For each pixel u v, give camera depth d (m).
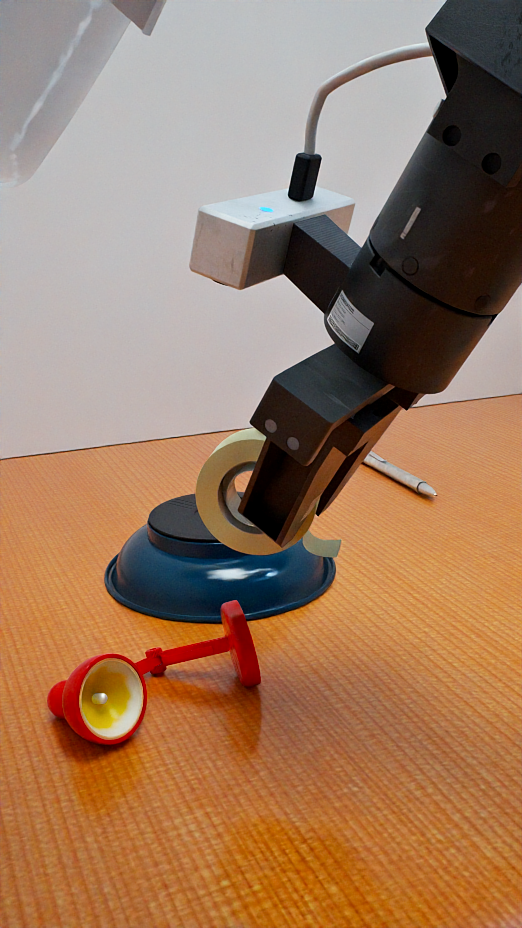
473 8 0.263
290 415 0.303
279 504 0.392
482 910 0.307
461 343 0.329
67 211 0.806
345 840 0.342
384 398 0.350
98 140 0.801
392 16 0.875
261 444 0.392
